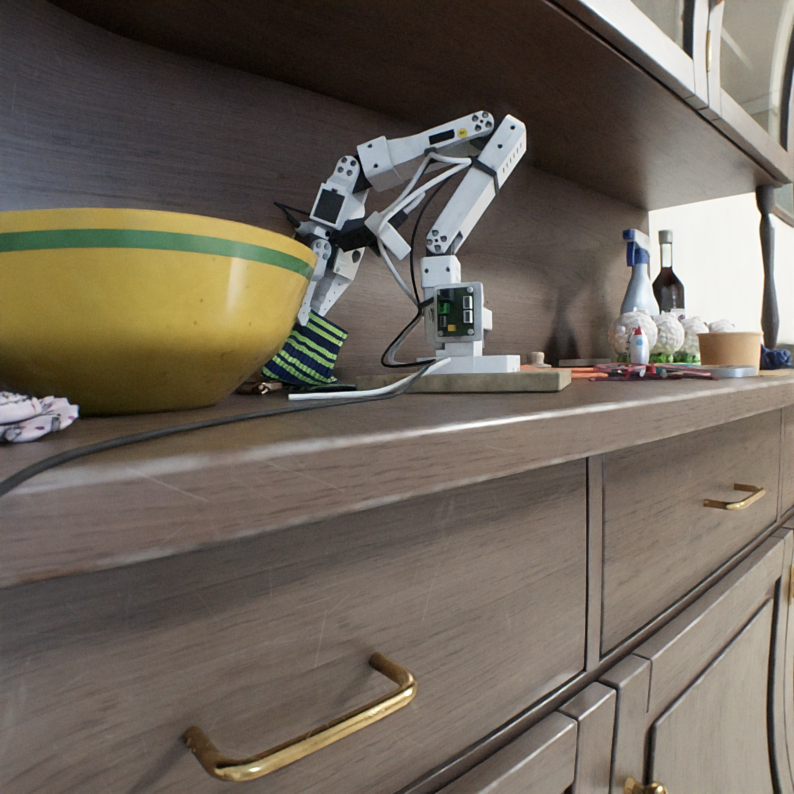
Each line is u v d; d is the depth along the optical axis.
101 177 0.545
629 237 1.012
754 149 0.899
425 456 0.222
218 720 0.209
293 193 0.694
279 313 0.340
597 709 0.361
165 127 0.585
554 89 0.710
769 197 1.076
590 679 0.394
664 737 0.450
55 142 0.513
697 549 0.517
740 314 1.877
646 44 0.614
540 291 1.043
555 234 1.069
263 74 0.652
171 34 0.548
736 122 0.827
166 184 0.590
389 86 0.700
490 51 0.615
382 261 0.791
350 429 0.214
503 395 0.415
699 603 0.507
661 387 0.475
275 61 0.623
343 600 0.247
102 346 0.272
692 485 0.500
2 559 0.128
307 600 0.234
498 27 0.564
